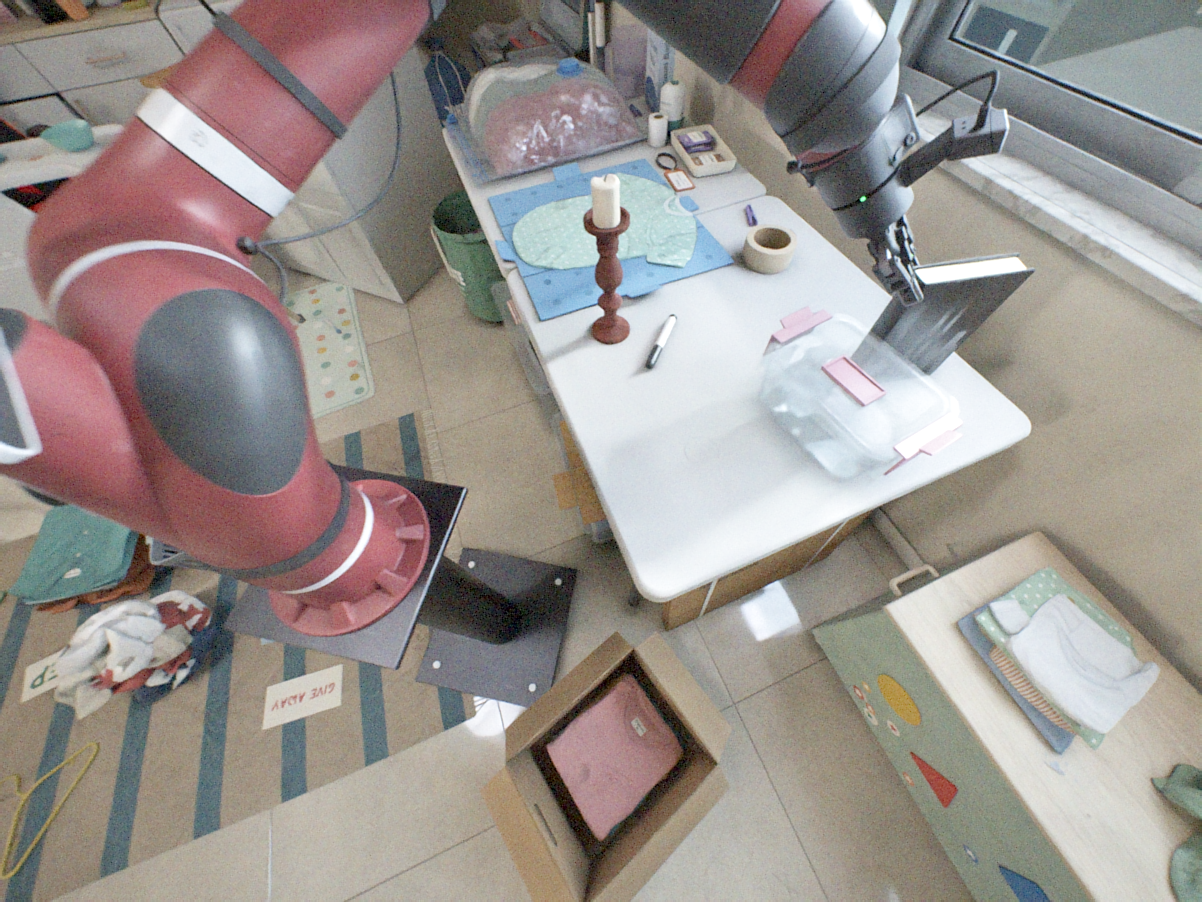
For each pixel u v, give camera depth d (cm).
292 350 33.0
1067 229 66.5
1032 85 74.2
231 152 35.6
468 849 99.3
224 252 34.0
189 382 27.1
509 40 203.4
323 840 101.3
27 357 22.8
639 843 82.1
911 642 76.3
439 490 60.4
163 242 30.1
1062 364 75.4
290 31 35.1
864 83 30.7
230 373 28.1
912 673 81.4
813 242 92.0
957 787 80.7
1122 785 64.9
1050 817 63.4
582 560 133.0
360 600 51.8
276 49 34.9
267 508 33.3
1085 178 69.5
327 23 36.1
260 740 111.8
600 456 67.0
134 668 104.6
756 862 96.0
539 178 110.4
